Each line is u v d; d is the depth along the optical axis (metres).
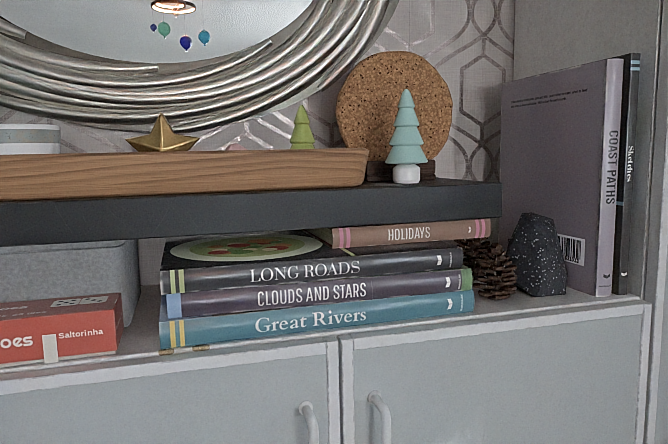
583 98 0.655
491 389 0.589
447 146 0.869
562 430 0.624
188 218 0.532
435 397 0.571
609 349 0.627
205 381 0.500
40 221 0.496
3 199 0.506
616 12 0.666
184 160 0.542
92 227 0.509
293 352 0.518
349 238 0.594
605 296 0.653
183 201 0.529
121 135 0.733
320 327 0.550
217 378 0.503
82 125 0.718
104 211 0.510
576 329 0.611
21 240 0.494
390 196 0.588
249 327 0.526
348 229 0.595
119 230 0.516
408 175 0.637
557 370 0.611
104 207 0.510
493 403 0.592
